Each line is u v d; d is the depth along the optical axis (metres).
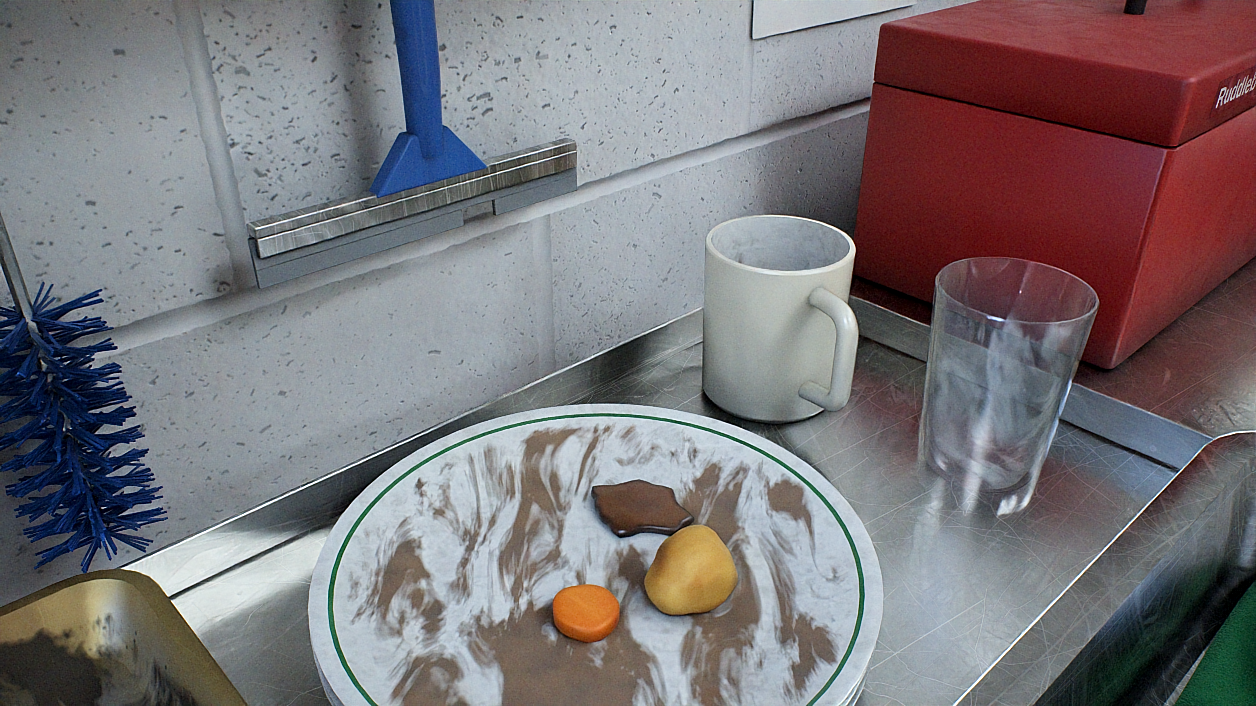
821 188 0.864
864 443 0.534
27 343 0.413
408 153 0.503
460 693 0.354
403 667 0.360
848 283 0.525
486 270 0.634
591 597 0.388
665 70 0.679
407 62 0.483
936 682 0.389
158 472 0.527
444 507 0.444
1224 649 0.390
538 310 0.679
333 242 0.496
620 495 0.450
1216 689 0.372
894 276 0.738
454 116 0.574
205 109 0.474
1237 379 0.633
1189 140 0.581
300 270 0.489
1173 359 0.655
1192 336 0.683
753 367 0.531
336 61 0.511
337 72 0.514
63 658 0.368
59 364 0.405
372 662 0.358
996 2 0.747
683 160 0.726
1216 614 0.417
